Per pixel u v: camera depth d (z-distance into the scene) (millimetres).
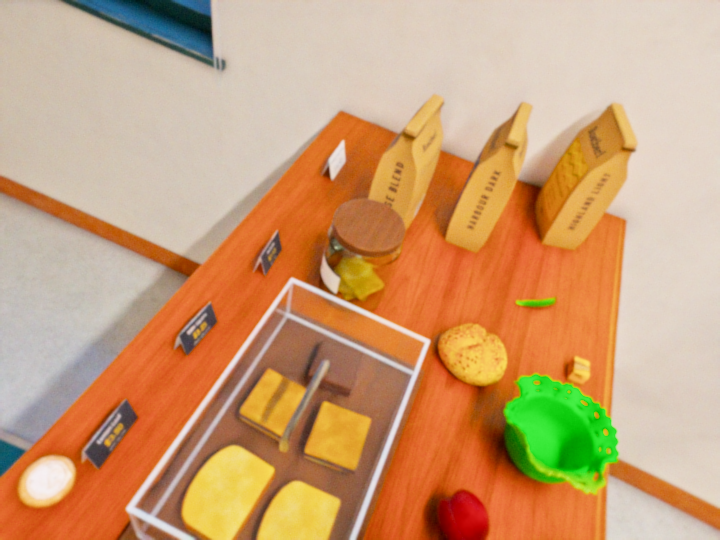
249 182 1511
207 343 759
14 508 596
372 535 631
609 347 886
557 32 951
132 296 1872
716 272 1138
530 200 1115
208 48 1285
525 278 959
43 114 1675
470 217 933
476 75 1053
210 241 1777
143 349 737
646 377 1408
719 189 1025
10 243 1935
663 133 995
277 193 995
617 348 1380
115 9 1318
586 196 940
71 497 608
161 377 715
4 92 1677
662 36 901
